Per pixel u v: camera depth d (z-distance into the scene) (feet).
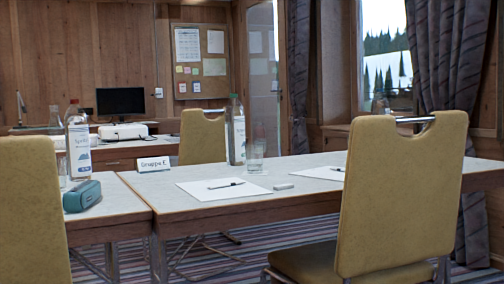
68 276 3.392
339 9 13.794
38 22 16.949
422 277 4.801
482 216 8.681
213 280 8.703
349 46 14.025
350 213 4.066
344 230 4.097
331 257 5.251
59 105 17.432
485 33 8.363
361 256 4.231
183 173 5.784
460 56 8.410
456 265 8.993
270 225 12.201
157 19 18.581
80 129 5.380
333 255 5.312
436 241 4.612
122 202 4.284
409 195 4.311
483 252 8.683
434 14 9.051
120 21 18.044
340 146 13.166
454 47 8.592
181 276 8.844
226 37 19.628
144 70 18.537
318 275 4.750
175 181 5.253
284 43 15.598
